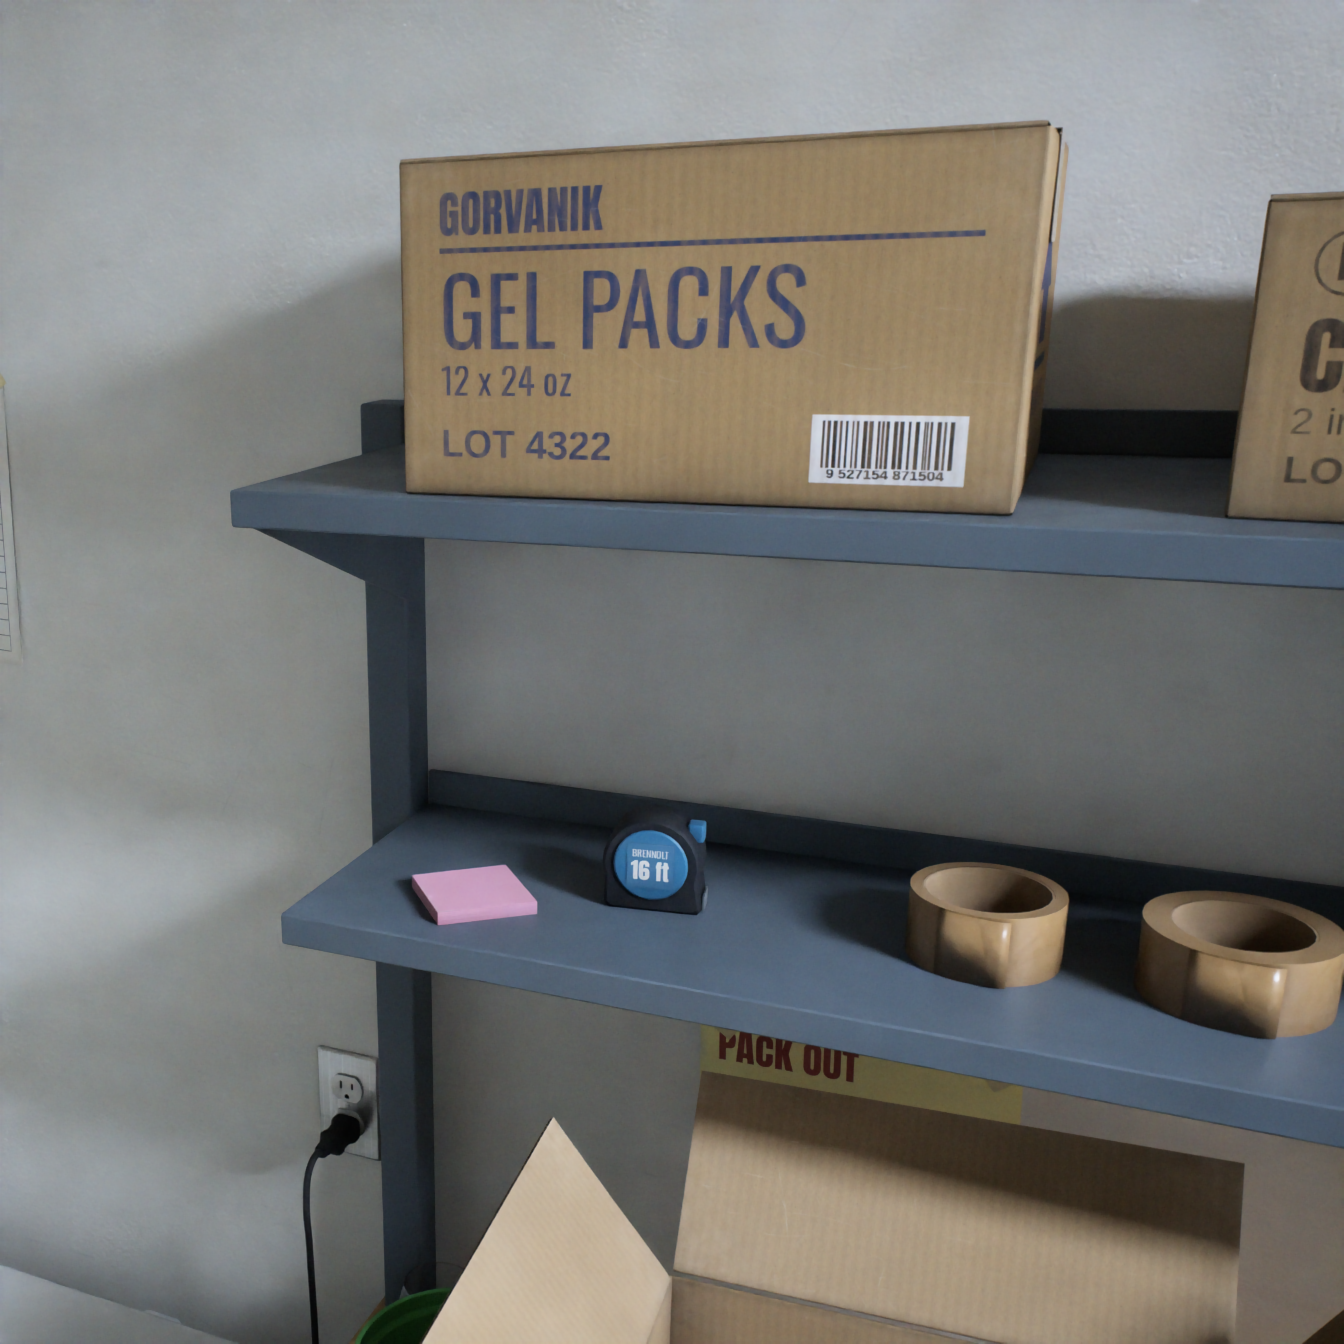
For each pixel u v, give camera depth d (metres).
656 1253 1.455
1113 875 1.146
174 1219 1.736
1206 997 0.957
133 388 1.451
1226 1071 0.911
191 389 1.423
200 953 1.608
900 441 0.862
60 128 1.408
